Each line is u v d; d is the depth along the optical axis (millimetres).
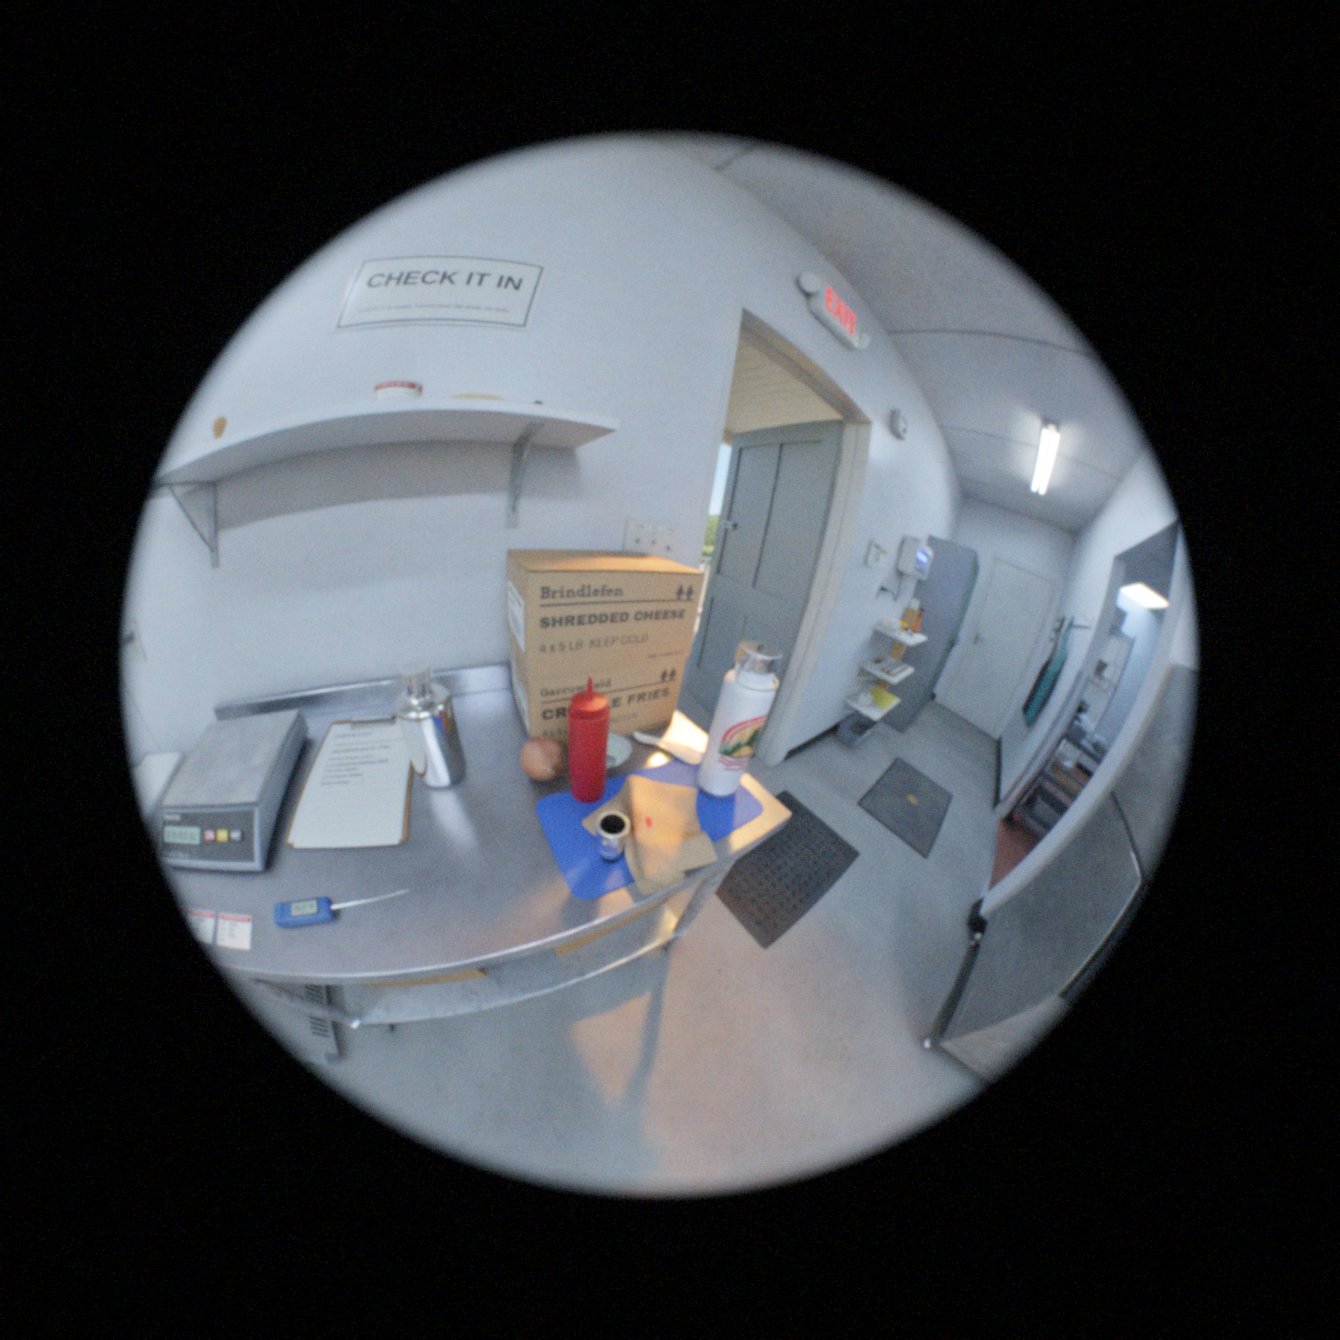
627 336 466
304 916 135
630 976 750
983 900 785
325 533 355
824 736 2242
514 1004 568
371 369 254
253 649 313
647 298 421
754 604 1868
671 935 747
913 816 1503
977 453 1439
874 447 1086
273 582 311
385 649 522
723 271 424
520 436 431
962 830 1350
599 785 438
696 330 517
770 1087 350
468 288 248
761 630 1850
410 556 483
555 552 537
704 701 2443
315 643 416
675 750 572
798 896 1077
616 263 334
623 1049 497
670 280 405
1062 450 621
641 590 483
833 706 2056
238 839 130
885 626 1842
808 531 1433
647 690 586
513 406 310
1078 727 950
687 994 702
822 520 1343
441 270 189
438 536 499
